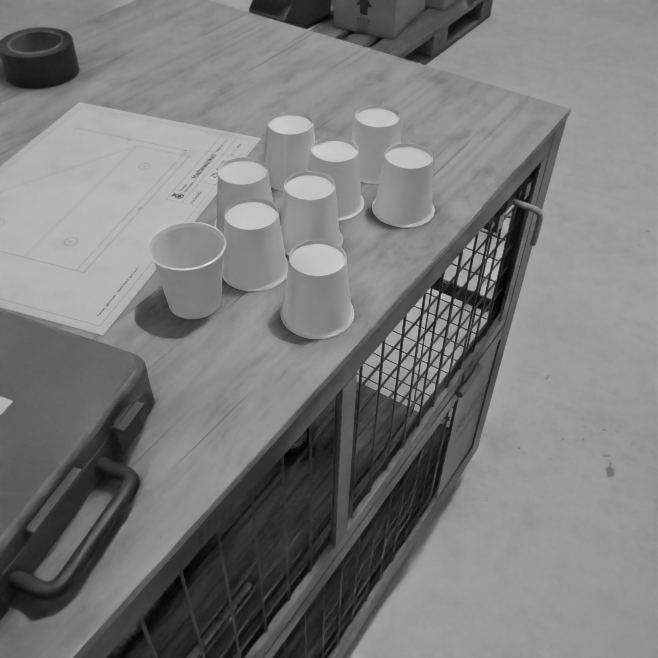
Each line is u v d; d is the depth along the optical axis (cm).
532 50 356.5
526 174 106.1
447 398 122.9
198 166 98.2
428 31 335.2
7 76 113.9
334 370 72.7
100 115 107.4
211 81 116.0
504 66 343.4
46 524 56.5
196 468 64.0
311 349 74.5
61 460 57.1
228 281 81.4
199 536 62.6
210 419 67.8
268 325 76.9
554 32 372.3
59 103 110.0
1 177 95.4
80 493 60.0
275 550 150.5
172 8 136.6
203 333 75.8
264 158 100.1
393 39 328.0
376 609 155.8
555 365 207.4
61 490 56.3
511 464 183.0
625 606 157.3
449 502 174.9
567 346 212.9
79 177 95.8
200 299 75.2
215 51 123.8
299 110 109.8
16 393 61.9
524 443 187.7
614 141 296.3
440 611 155.8
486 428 190.9
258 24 132.1
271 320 77.4
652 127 305.0
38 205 91.2
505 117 109.5
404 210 88.2
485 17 380.2
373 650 149.7
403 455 113.1
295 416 69.0
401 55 317.9
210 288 74.9
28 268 82.5
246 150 101.3
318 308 73.3
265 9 339.8
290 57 122.7
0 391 62.0
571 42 364.0
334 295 72.9
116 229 88.0
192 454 65.0
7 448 57.9
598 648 150.8
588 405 197.1
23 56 109.9
